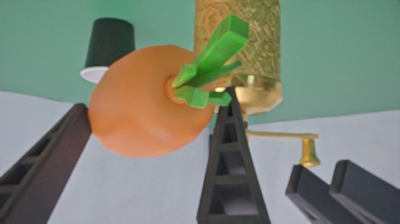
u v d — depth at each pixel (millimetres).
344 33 438
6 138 771
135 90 120
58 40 489
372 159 843
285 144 1002
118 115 127
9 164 769
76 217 850
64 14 413
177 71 125
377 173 832
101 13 407
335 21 408
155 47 127
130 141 132
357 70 567
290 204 967
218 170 112
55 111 850
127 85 121
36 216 129
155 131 122
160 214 1017
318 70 572
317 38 454
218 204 108
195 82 113
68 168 147
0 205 132
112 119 131
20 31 466
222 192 108
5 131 771
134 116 121
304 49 490
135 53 131
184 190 1084
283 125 1013
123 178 948
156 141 126
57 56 551
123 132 131
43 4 393
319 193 148
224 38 98
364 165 854
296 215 951
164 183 1040
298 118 957
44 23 439
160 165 1035
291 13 392
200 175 1131
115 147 147
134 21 423
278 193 989
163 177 1039
